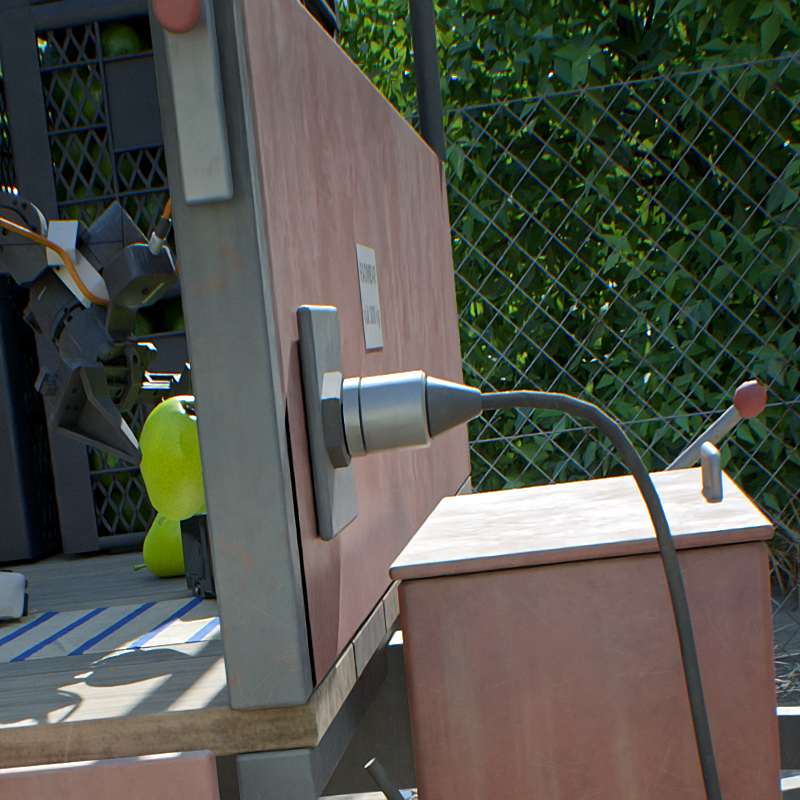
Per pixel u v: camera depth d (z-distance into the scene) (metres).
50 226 1.523
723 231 6.782
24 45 2.137
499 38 7.617
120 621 1.614
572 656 1.279
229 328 1.077
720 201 6.550
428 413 1.189
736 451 6.348
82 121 2.166
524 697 1.290
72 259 1.514
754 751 1.272
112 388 1.501
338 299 1.403
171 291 2.171
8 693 1.312
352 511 1.302
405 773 1.598
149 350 1.517
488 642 1.286
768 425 6.281
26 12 2.129
